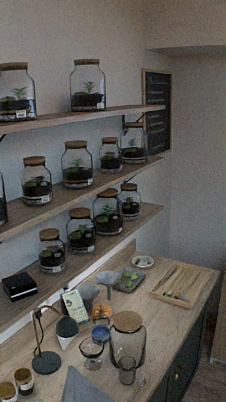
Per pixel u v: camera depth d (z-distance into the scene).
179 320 1.466
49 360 1.225
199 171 2.438
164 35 1.802
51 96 1.283
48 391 1.099
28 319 1.333
